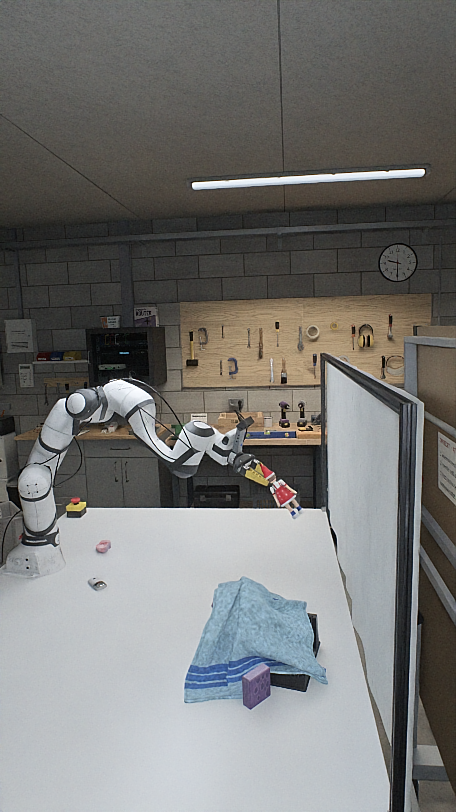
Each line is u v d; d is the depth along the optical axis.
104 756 0.990
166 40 1.695
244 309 4.430
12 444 4.757
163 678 1.215
